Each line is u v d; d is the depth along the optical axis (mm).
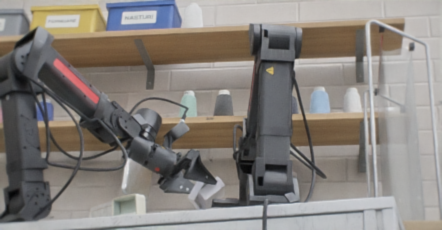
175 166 1660
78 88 1537
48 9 2282
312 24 2118
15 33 2277
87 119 1529
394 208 989
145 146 1628
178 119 2049
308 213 1018
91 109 1555
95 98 1565
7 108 1428
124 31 2199
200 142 2152
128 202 1627
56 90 1539
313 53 2239
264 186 1237
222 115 2088
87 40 2224
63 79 1514
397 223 1003
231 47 2227
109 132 1528
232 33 2159
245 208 1048
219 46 2225
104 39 2215
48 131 1436
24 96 1431
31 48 1448
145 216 1092
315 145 2139
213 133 2094
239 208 1051
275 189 1238
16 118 1409
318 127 2034
